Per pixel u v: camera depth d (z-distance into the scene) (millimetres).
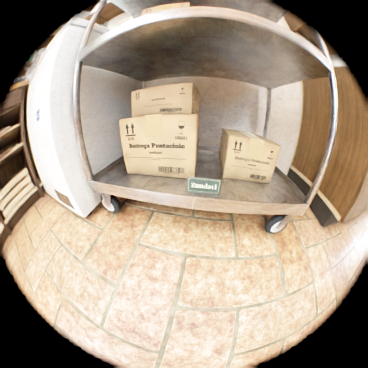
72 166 264
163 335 82
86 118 278
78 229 303
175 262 268
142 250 292
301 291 99
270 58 136
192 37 132
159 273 236
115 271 216
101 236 307
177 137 300
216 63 274
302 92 341
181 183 339
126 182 337
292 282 144
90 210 356
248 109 539
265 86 371
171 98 295
